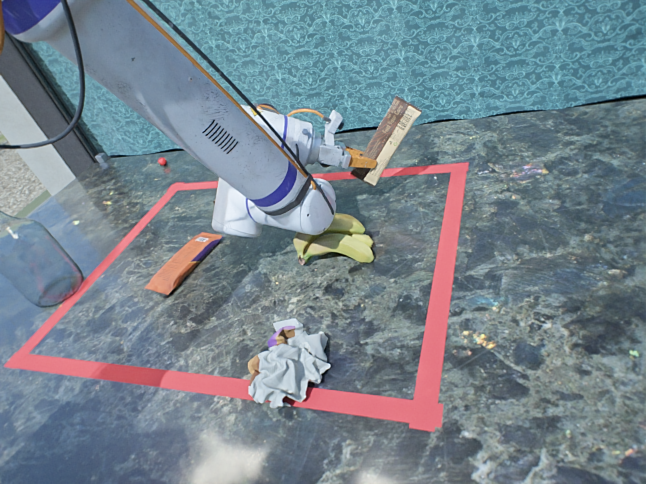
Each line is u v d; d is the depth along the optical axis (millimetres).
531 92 1101
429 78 1150
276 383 674
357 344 718
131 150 1640
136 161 1596
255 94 1343
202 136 565
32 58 1462
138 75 480
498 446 545
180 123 541
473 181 966
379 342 709
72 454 707
